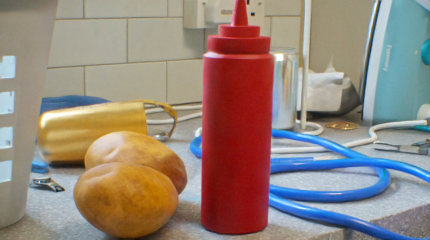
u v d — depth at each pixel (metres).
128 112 0.836
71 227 0.639
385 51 1.112
